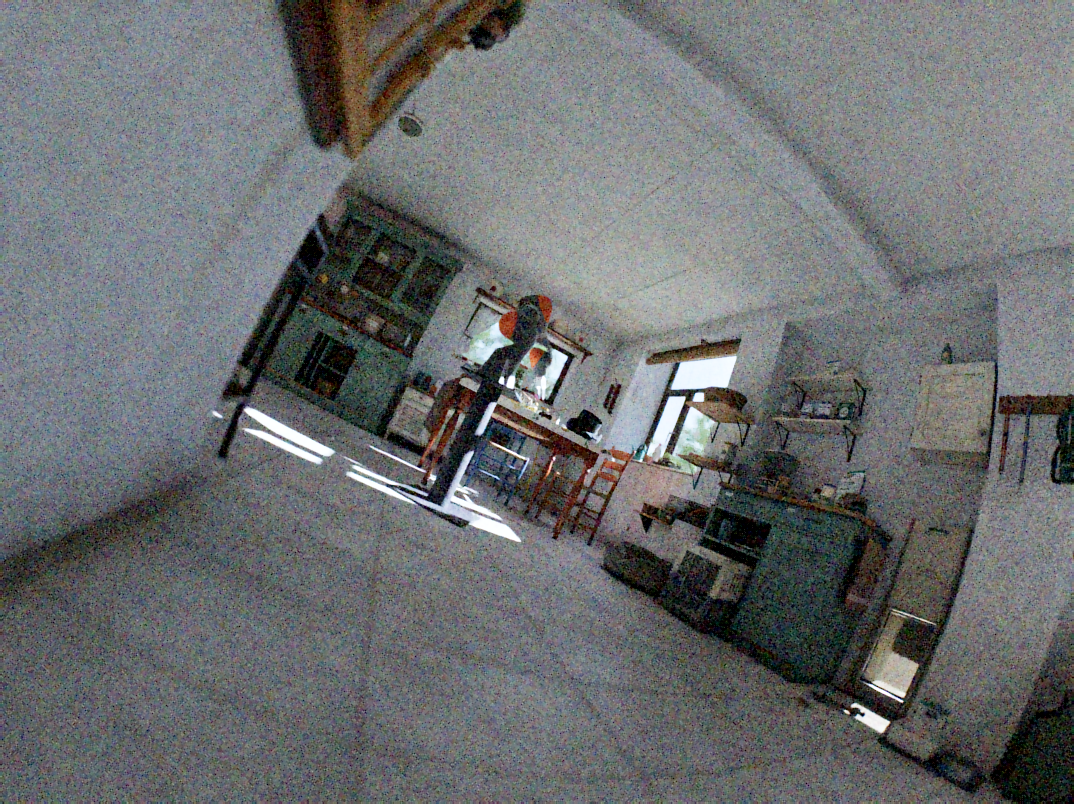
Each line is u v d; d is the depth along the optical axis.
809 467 2.267
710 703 0.942
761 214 2.115
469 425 2.225
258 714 0.356
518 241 3.910
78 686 0.211
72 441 0.364
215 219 0.519
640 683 0.957
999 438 1.080
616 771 0.535
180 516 0.664
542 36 1.611
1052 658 0.604
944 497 1.382
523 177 2.879
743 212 2.183
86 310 0.324
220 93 0.362
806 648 1.350
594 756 0.566
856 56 0.980
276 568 0.725
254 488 1.053
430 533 1.604
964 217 1.234
